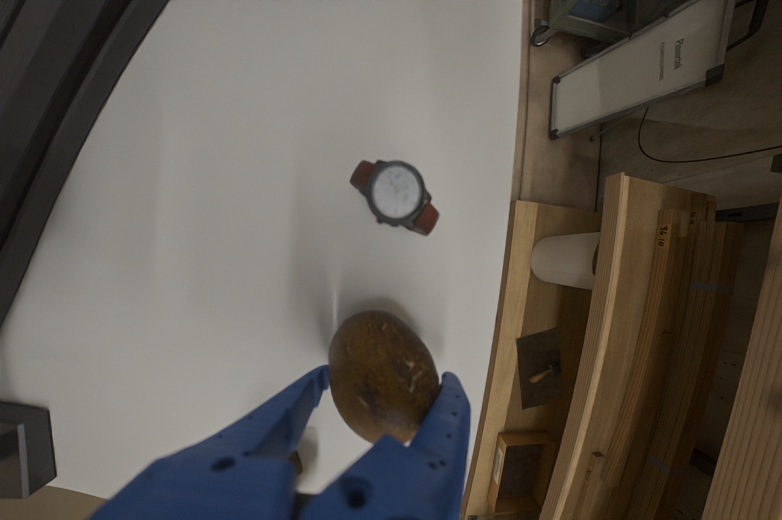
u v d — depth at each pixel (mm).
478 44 101
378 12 100
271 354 111
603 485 578
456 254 107
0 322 109
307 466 115
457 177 105
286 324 110
